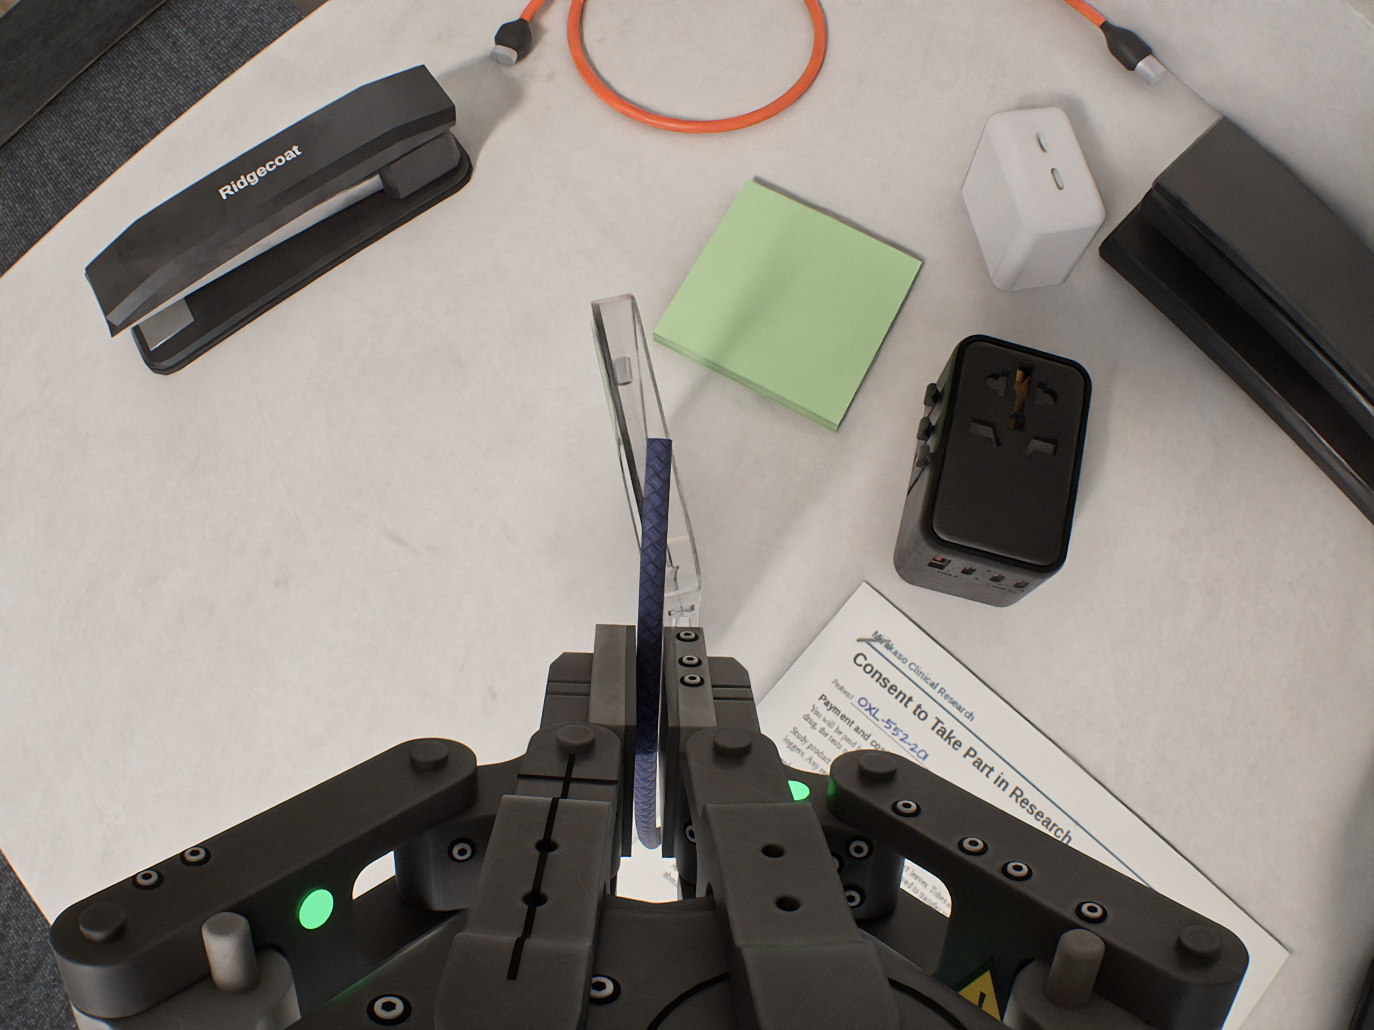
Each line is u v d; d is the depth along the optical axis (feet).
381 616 1.254
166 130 1.466
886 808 0.417
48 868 1.168
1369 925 1.109
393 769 0.428
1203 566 1.247
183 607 1.261
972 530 1.083
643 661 0.572
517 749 1.207
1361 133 1.238
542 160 1.425
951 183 1.403
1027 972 0.355
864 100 1.444
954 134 1.426
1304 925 1.115
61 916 0.314
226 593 1.265
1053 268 1.309
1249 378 1.280
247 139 1.454
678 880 0.475
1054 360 1.138
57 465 1.318
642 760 0.596
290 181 1.227
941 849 0.393
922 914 0.448
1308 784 1.165
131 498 1.302
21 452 1.325
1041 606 1.239
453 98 1.460
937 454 1.108
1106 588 1.243
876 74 1.457
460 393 1.331
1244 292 1.237
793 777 0.469
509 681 1.229
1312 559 1.245
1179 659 1.216
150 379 1.349
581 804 0.384
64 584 1.272
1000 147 1.236
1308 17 1.178
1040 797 1.171
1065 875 0.372
